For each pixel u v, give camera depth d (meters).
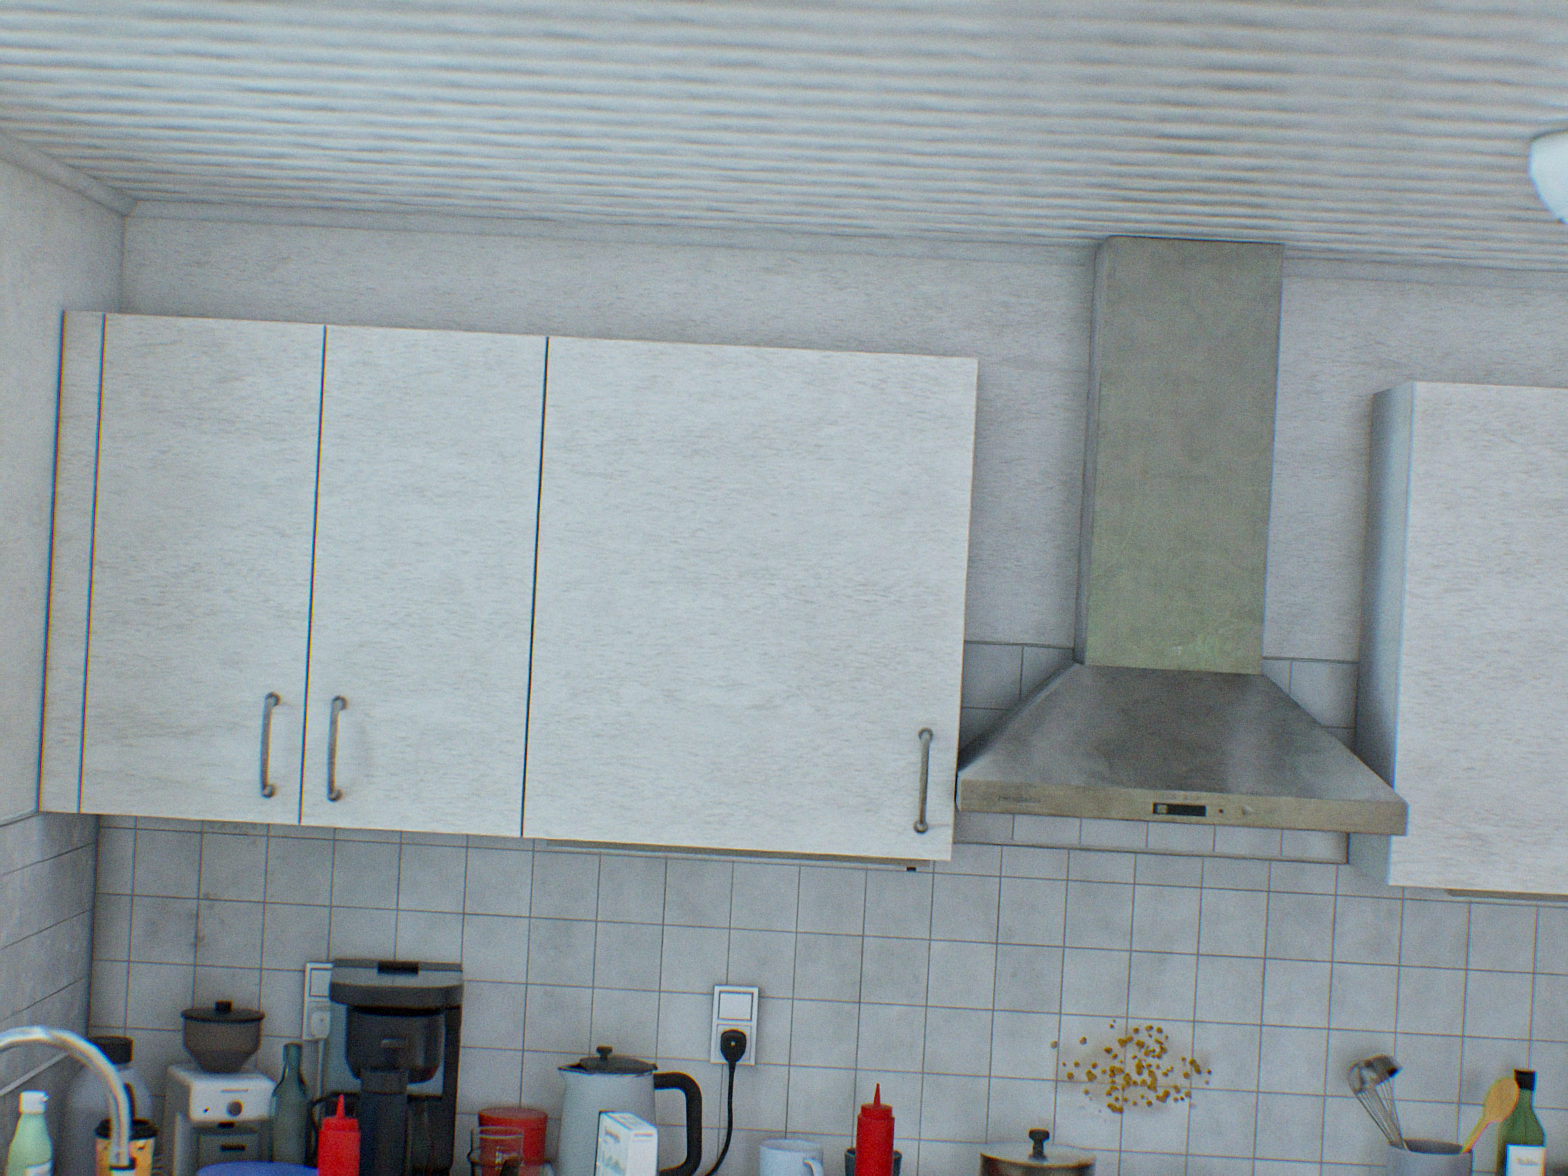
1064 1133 4.739
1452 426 4.376
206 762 4.417
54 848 4.504
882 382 4.393
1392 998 4.727
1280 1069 4.731
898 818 4.396
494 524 4.406
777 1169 4.603
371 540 4.410
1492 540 4.376
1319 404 4.733
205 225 4.767
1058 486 4.742
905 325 4.745
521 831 4.423
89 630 4.420
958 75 3.130
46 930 4.483
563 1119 4.543
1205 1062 4.734
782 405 4.396
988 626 4.746
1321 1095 4.730
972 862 4.739
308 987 4.749
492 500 4.406
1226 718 4.389
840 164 3.869
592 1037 4.753
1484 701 4.378
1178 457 4.483
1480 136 3.353
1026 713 4.432
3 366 4.135
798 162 3.883
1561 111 3.153
